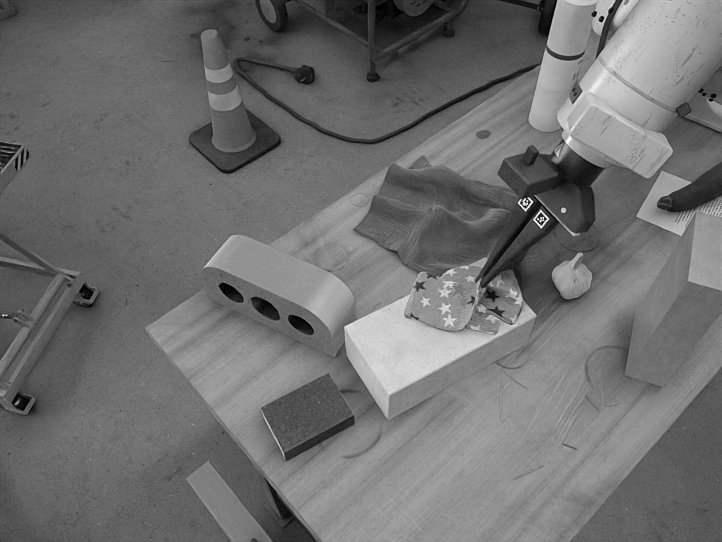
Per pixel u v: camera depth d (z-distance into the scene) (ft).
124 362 6.153
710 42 1.852
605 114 1.966
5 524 5.273
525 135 3.812
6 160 4.828
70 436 5.717
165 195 7.456
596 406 2.770
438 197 3.472
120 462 5.568
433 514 2.520
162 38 9.325
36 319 5.835
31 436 5.724
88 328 6.390
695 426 5.670
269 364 2.928
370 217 3.432
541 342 2.972
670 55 1.889
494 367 2.899
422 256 3.245
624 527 5.173
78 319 6.455
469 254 3.280
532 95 4.030
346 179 7.558
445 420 2.752
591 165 2.193
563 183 2.273
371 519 2.513
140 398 5.926
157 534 5.205
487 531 2.479
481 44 9.101
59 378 6.064
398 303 2.811
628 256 3.261
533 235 2.411
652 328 2.598
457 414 2.768
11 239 5.809
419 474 2.615
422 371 2.611
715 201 3.469
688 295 2.333
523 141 3.781
